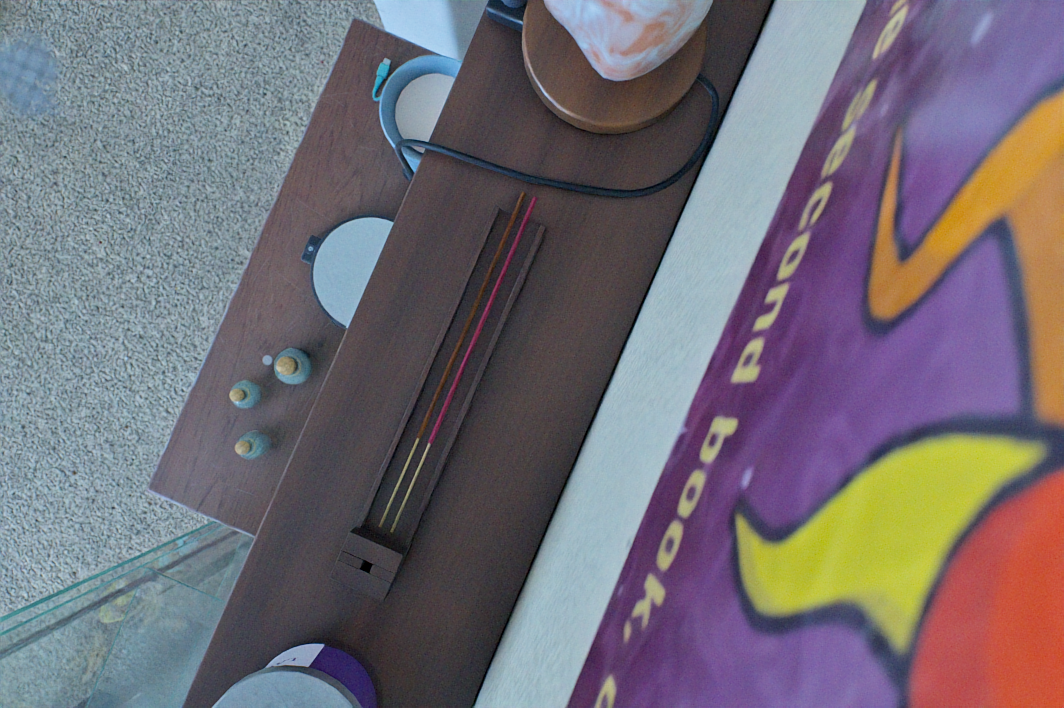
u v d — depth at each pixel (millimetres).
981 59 155
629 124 575
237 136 1849
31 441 1829
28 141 1850
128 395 1831
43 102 1851
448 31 1296
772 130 370
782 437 174
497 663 553
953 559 98
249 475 1068
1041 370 96
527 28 576
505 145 596
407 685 584
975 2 173
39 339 1836
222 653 586
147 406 1831
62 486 1826
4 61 1854
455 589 586
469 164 596
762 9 599
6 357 1835
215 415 1070
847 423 144
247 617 586
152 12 1858
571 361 591
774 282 239
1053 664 76
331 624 586
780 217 268
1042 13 137
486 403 590
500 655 555
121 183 1846
